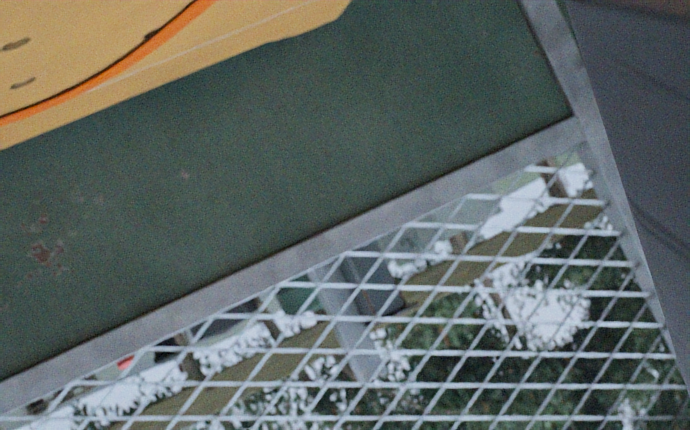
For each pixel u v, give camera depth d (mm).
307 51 1185
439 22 1229
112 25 802
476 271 2936
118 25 809
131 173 1120
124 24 814
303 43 1185
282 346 2778
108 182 1113
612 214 1265
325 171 1171
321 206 1165
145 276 1109
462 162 1212
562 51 1255
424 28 1223
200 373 45102
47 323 1079
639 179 83
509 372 46693
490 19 1245
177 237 1122
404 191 1190
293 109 1172
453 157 1210
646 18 67
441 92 1217
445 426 48017
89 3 728
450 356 49590
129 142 1124
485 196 1224
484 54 1237
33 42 755
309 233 1157
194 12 856
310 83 1181
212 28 950
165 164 1130
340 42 1196
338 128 1182
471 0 1242
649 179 81
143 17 818
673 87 69
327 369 48058
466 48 1232
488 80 1233
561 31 1258
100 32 806
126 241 1109
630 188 85
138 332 1093
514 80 1241
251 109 1161
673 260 85
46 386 1065
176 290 1114
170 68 1030
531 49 1252
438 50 1223
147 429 2668
